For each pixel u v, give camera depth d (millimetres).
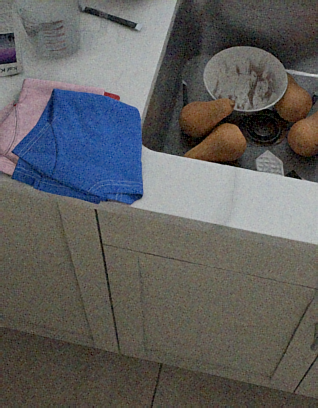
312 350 1392
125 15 1169
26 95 1068
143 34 1149
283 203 996
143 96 1088
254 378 1643
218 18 1333
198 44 1395
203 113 1266
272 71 1343
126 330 1551
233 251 1092
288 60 1382
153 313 1441
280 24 1311
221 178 1016
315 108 1360
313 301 1187
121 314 1467
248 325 1376
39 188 999
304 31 1312
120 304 1416
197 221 986
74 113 1039
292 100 1290
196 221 987
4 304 1617
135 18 1166
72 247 1222
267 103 1331
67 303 1510
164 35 1148
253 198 1000
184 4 1283
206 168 1025
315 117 1291
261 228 977
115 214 1075
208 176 1018
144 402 1767
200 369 1680
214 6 1311
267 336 1405
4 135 1032
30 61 1122
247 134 1330
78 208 1086
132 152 1026
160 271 1246
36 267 1367
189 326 1459
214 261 1140
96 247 1199
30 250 1299
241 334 1429
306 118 1281
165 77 1235
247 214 988
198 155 1267
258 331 1392
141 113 1073
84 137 1021
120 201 991
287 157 1306
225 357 1582
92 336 1648
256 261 1104
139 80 1103
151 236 1113
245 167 1296
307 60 1371
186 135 1331
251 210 991
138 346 1633
